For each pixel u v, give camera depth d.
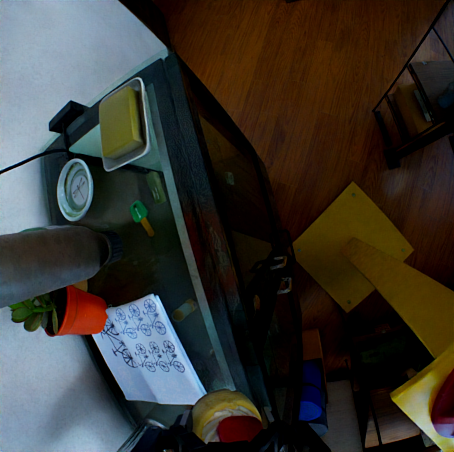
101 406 0.339
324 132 0.986
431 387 0.147
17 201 0.296
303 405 0.664
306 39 0.923
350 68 0.883
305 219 1.072
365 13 0.767
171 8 1.133
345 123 0.945
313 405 0.652
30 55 0.296
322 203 1.036
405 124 0.690
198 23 1.094
